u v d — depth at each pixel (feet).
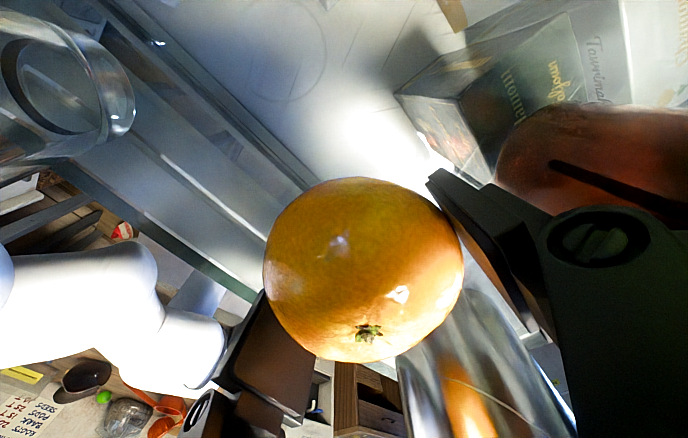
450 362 0.285
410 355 0.338
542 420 0.208
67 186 3.225
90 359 1.776
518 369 0.258
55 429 1.926
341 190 0.183
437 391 0.270
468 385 0.254
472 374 0.261
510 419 0.212
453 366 0.279
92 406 2.222
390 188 0.188
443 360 0.293
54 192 3.162
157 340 0.851
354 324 0.172
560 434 0.197
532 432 0.199
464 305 0.351
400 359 0.359
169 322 0.917
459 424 0.229
